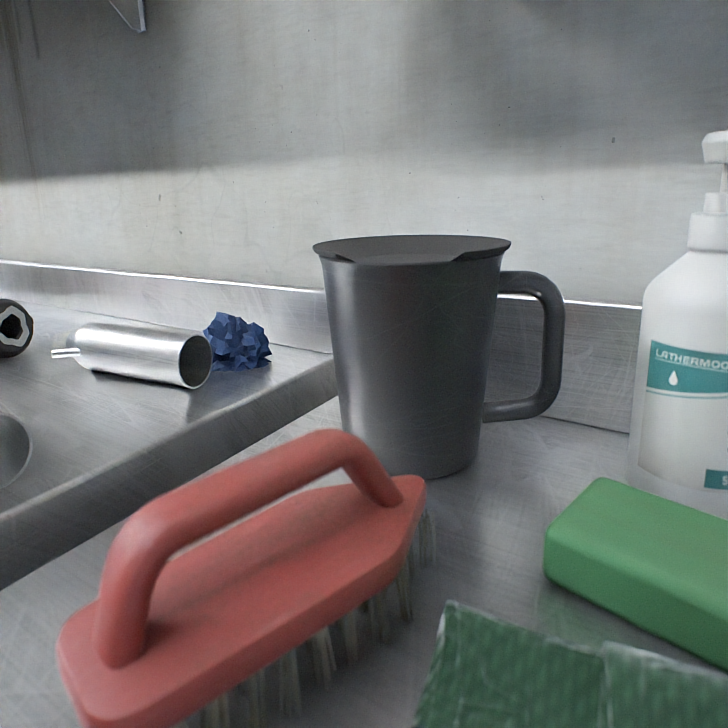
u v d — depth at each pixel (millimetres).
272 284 588
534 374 436
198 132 615
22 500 302
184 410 421
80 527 328
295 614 183
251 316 606
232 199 608
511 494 332
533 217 427
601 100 383
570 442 396
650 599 220
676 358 287
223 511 179
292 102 533
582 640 224
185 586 196
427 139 463
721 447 283
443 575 264
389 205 497
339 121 508
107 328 498
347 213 525
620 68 373
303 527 229
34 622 243
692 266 288
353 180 513
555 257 424
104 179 735
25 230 886
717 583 211
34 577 272
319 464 206
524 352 437
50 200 823
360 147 501
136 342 472
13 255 927
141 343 469
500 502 324
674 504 263
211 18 569
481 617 211
